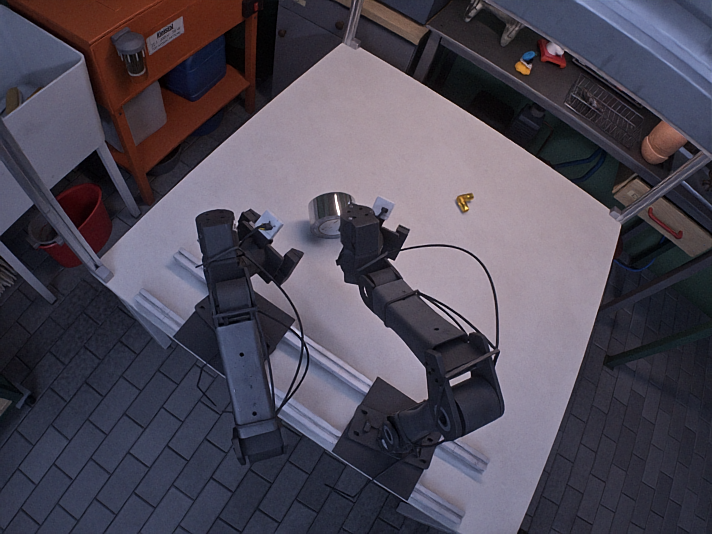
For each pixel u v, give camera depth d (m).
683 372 2.039
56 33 1.056
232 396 0.593
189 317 0.888
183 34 1.316
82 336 1.517
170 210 1.020
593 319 1.152
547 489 1.643
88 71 1.129
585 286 1.194
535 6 0.069
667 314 2.178
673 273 1.541
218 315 0.577
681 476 1.785
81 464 1.336
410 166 1.236
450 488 0.886
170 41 1.283
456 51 1.366
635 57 0.065
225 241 0.617
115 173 1.461
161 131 1.719
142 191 1.701
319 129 1.223
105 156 1.359
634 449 1.797
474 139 1.344
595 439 1.780
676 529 1.670
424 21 1.411
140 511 1.321
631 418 1.861
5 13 1.056
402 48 1.490
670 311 2.192
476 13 1.386
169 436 1.447
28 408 1.365
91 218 1.500
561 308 1.143
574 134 1.948
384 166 1.215
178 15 1.237
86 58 1.076
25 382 1.398
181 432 1.462
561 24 0.069
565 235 1.258
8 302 1.496
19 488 1.248
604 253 1.266
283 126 1.201
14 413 1.344
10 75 1.227
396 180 1.203
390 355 0.986
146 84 1.310
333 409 0.908
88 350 1.504
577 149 1.999
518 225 1.232
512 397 1.004
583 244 1.260
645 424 1.863
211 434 1.482
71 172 1.783
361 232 0.693
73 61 1.054
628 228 2.131
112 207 1.759
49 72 1.181
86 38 1.004
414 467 0.856
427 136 1.303
